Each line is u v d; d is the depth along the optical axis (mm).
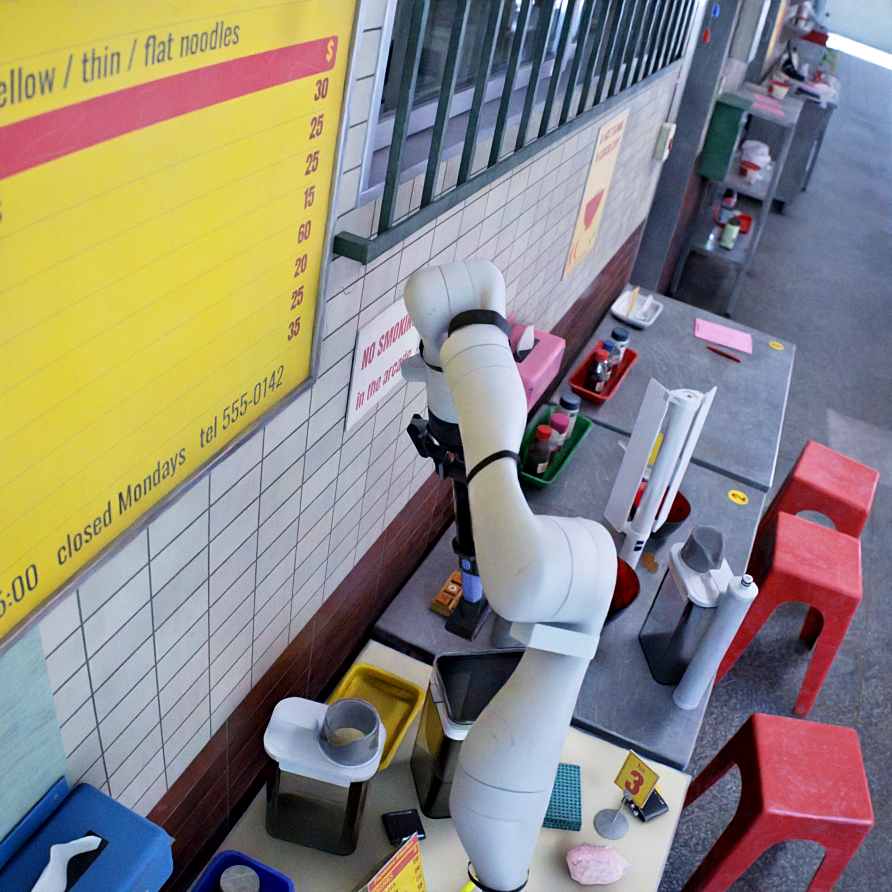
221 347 823
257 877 1107
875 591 3105
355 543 1435
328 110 832
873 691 2691
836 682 2702
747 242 4868
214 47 633
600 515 1997
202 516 920
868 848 2195
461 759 815
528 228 1697
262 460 1007
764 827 1754
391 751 1372
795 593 2398
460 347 885
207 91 649
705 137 4032
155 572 867
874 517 3489
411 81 900
